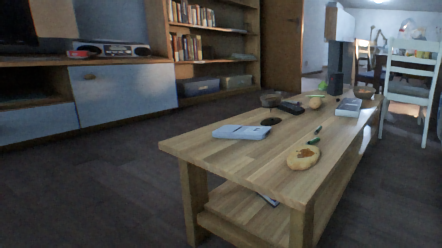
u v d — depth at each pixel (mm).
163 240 530
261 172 388
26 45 858
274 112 710
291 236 384
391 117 1740
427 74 1143
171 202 647
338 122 686
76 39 1066
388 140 1282
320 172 409
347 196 761
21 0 834
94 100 961
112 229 542
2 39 806
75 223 547
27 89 932
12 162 736
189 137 483
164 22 1254
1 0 795
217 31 1793
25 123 795
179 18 1349
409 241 608
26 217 548
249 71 2130
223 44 1867
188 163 471
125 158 829
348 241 586
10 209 564
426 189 854
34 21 942
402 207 739
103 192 654
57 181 676
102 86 979
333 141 547
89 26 1102
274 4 2046
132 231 543
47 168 727
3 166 713
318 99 786
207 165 398
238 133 497
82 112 930
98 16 1127
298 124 631
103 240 513
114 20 1188
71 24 1044
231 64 1980
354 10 6216
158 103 1209
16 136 780
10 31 822
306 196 341
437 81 1447
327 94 1054
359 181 855
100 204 611
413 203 765
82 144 886
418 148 1221
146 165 802
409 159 1081
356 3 5574
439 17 5429
